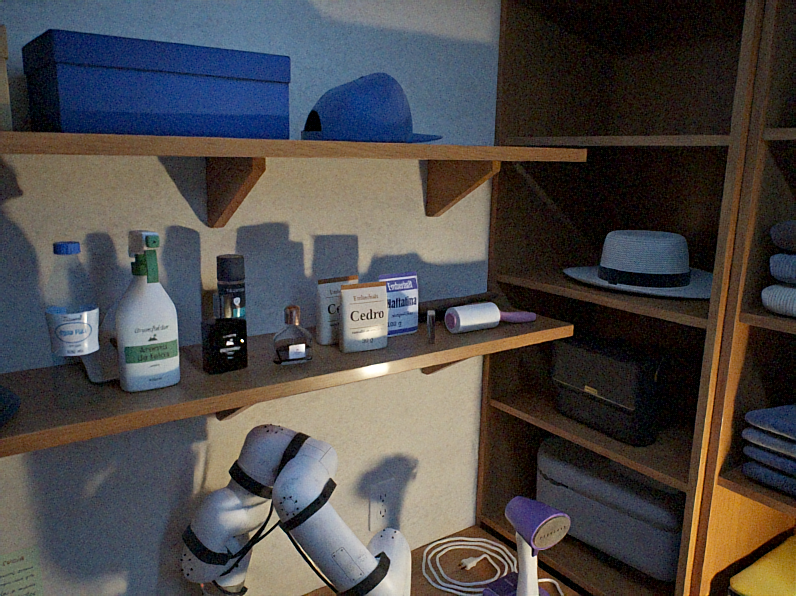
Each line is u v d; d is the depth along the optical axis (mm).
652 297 1338
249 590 1363
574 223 1716
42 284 1036
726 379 1157
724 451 1197
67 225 1042
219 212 1119
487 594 1358
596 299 1352
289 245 1274
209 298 1200
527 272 1598
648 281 1384
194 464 1241
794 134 1035
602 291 1389
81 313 867
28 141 755
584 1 1471
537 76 1545
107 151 805
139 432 1169
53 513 1109
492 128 1521
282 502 1001
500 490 1737
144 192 1100
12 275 1010
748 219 1097
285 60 959
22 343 1035
